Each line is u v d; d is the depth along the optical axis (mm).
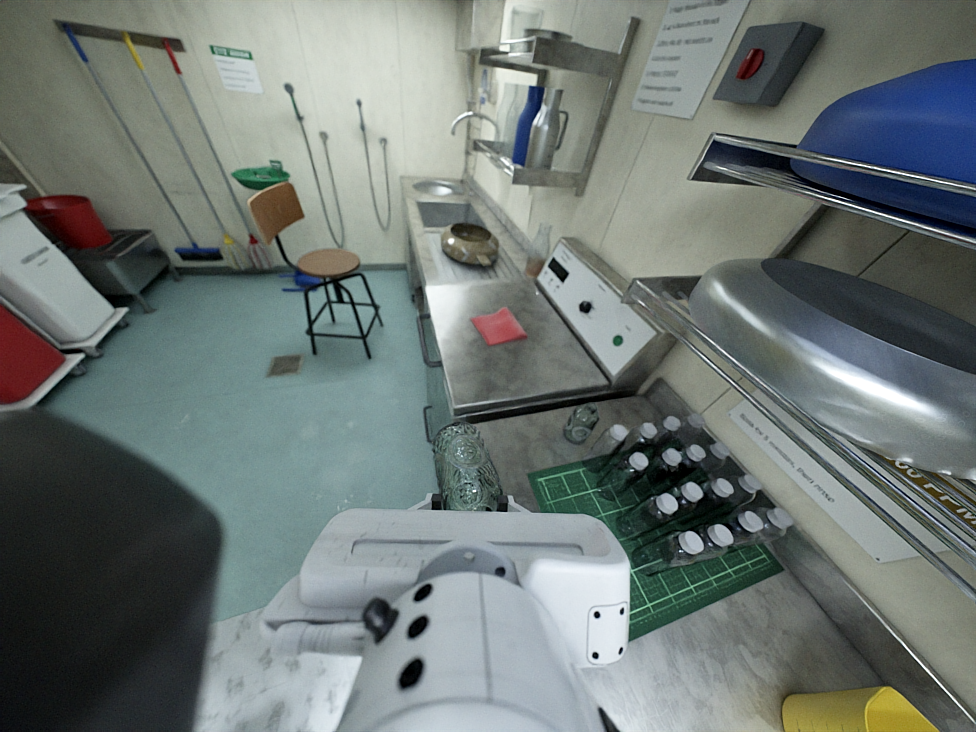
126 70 1708
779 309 336
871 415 278
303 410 1699
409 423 1718
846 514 498
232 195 2173
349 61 1917
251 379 1815
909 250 412
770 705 435
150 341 1942
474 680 79
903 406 263
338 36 1831
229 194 2232
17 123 1736
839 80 458
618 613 150
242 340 2046
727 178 393
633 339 796
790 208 529
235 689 436
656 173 782
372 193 2472
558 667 95
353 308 1809
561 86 1140
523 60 980
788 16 506
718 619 502
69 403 1564
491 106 1857
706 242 676
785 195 534
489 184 2040
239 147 2065
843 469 496
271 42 1778
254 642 473
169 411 1597
